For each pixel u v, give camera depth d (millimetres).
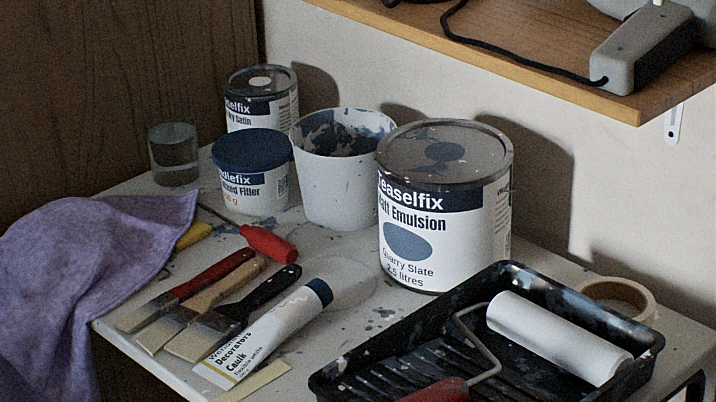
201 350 1478
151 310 1550
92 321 1561
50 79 1726
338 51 1853
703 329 1496
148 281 1616
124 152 1861
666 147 1471
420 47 1719
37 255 1646
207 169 1872
